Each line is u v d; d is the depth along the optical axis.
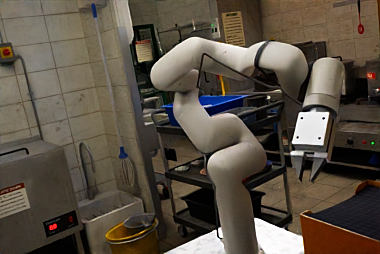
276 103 2.428
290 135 3.964
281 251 1.121
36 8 2.979
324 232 0.702
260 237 1.219
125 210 2.969
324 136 0.815
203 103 3.025
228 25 4.580
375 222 0.682
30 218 2.530
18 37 2.916
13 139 2.938
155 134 3.041
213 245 1.219
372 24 3.853
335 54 4.246
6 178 2.431
